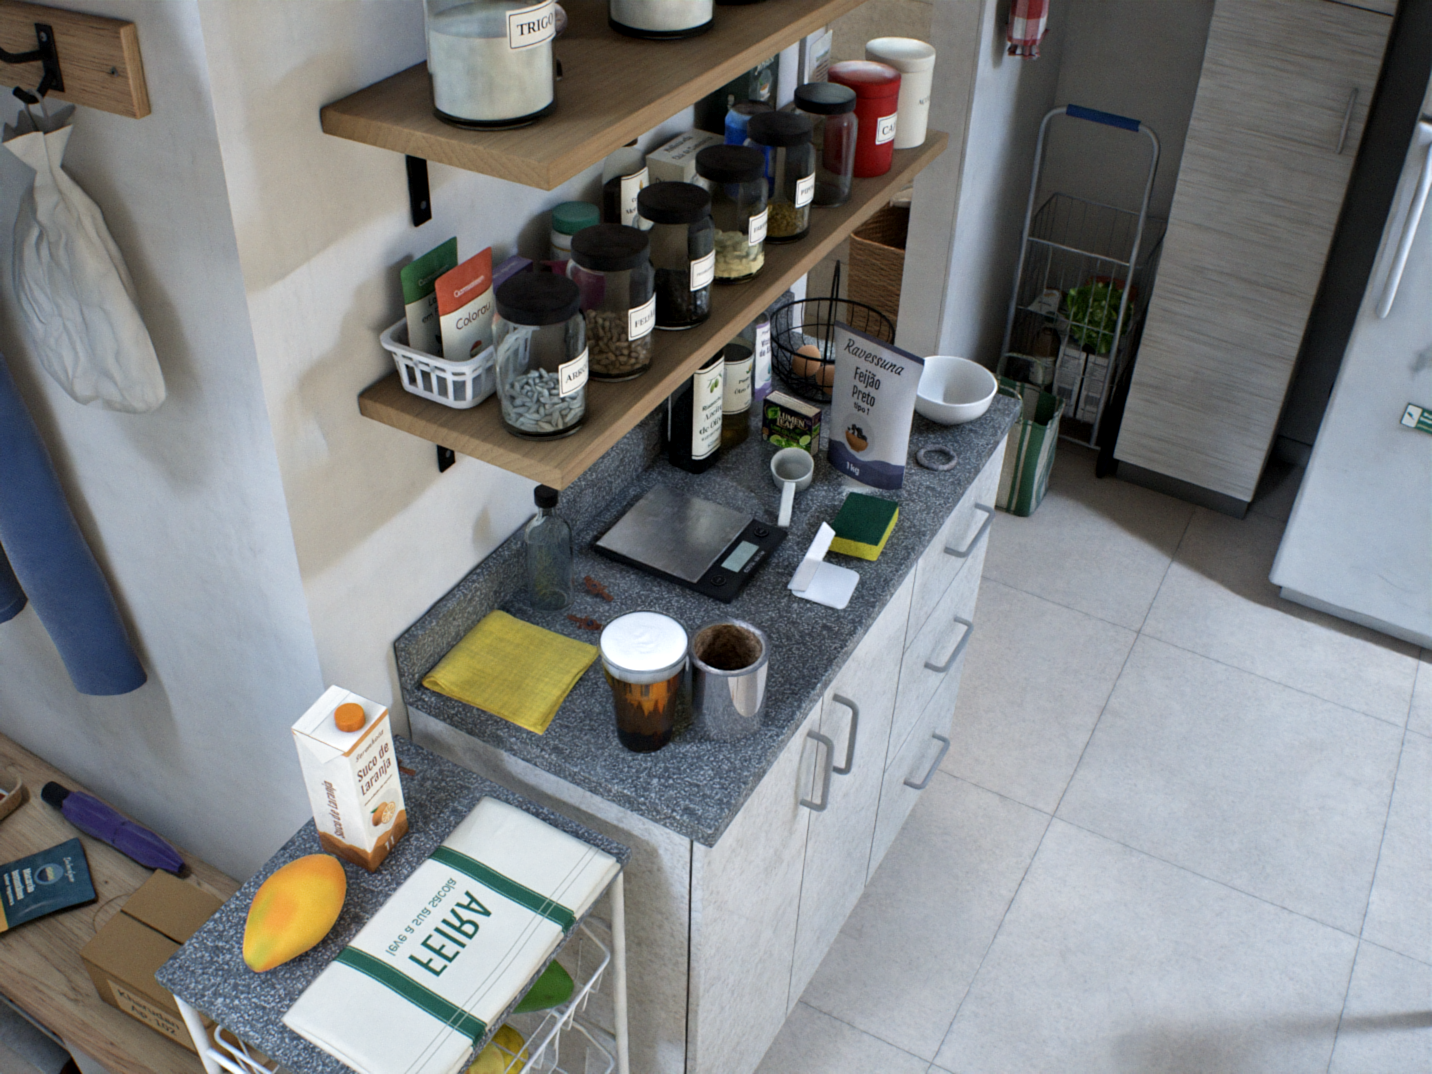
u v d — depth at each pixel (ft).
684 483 6.328
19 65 3.738
